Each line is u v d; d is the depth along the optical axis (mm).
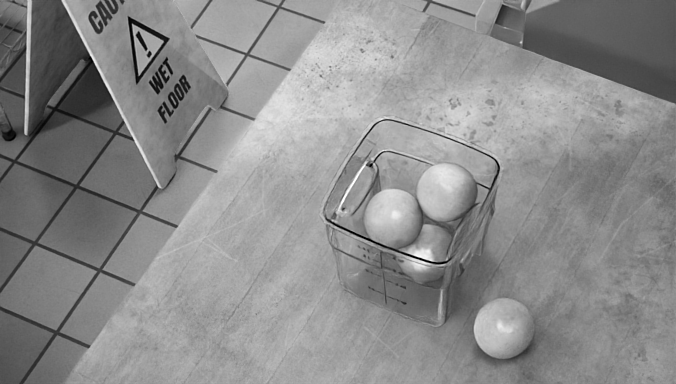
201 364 1675
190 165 2844
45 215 2792
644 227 1753
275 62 2993
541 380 1637
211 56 3013
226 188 1826
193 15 3086
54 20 2674
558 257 1734
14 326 2646
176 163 2849
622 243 1741
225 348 1686
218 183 1831
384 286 1640
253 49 3018
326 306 1712
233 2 3102
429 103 1889
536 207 1780
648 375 1634
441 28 1967
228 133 2887
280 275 1742
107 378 1672
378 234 1623
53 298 2677
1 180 2849
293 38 3030
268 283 1736
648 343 1658
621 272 1717
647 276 1712
